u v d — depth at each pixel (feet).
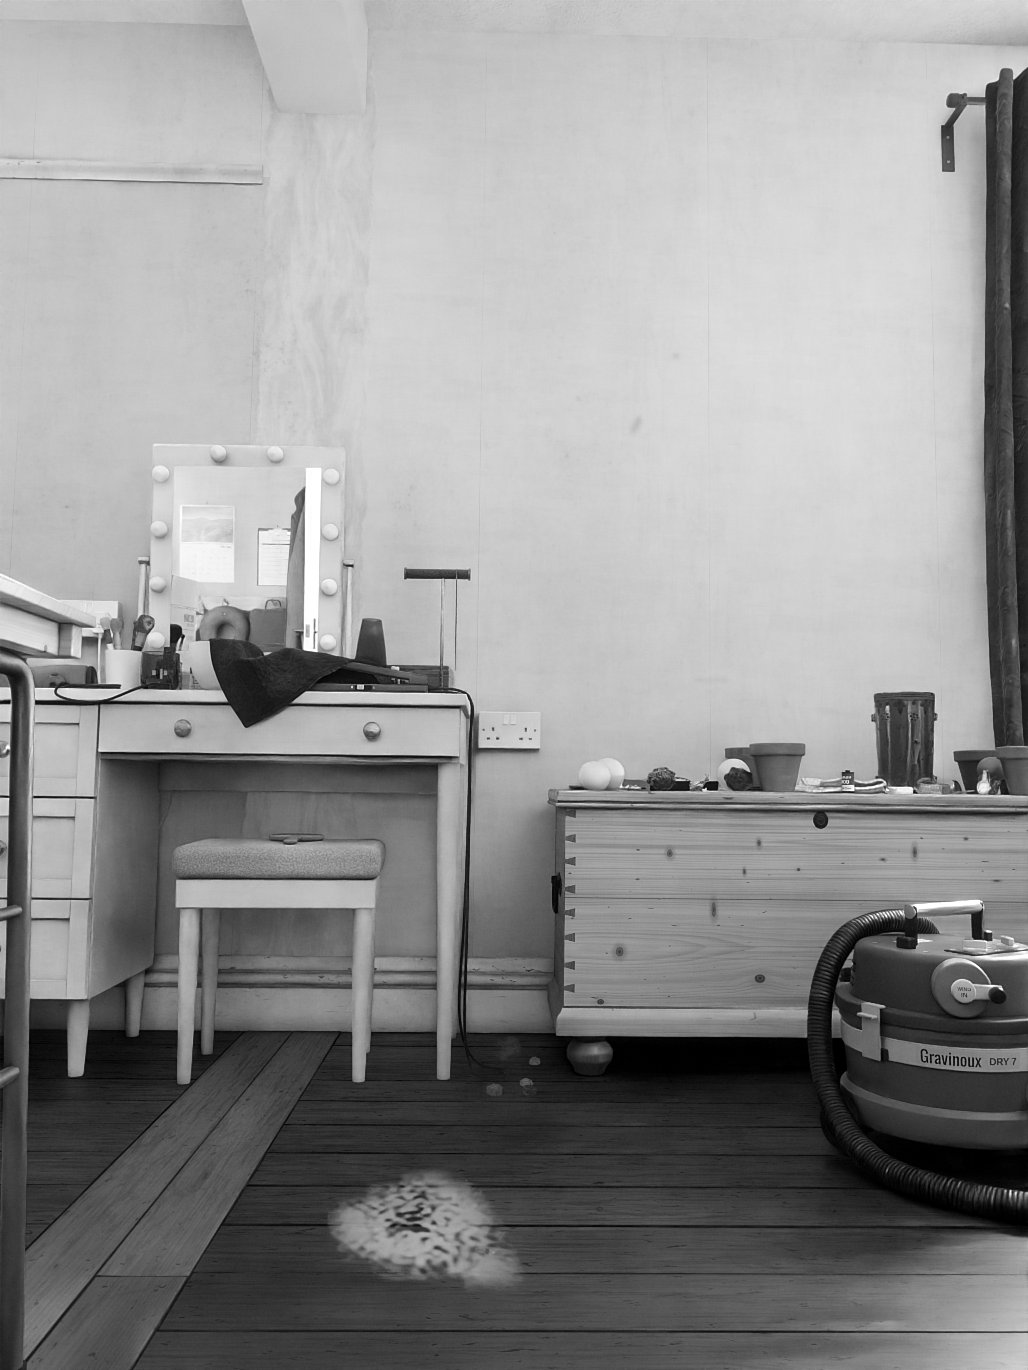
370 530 8.716
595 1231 4.669
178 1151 5.608
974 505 8.842
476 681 8.622
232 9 8.905
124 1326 3.808
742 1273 4.285
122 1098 6.535
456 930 8.202
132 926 7.781
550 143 9.050
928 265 9.023
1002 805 7.249
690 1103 6.556
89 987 6.971
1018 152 8.699
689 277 8.969
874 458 8.860
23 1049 3.398
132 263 8.878
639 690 8.643
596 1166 5.466
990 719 8.683
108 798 7.262
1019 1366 3.618
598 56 9.130
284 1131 5.948
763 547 8.772
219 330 8.841
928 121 9.140
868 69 9.172
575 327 8.908
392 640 8.638
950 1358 3.663
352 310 8.881
